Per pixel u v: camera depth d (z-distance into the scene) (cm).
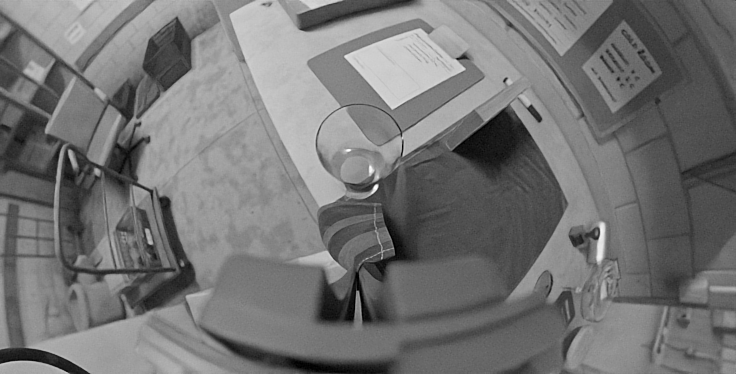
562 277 30.2
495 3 38.2
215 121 125.2
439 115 37.3
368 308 6.3
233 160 119.1
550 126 41.7
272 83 35.8
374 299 5.5
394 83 37.7
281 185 118.7
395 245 29.9
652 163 16.9
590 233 27.3
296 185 119.8
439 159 34.7
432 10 48.9
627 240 26.8
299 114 34.4
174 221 99.8
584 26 21.2
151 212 80.8
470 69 42.1
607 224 28.5
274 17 42.2
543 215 34.0
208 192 110.6
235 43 120.4
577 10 20.3
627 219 26.7
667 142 11.9
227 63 141.5
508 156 36.7
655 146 15.3
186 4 107.9
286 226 112.2
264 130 127.4
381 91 36.8
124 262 52.9
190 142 118.0
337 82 36.7
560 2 22.8
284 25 41.2
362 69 37.9
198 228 102.5
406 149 34.6
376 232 15.6
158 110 121.2
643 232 21.0
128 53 85.8
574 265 31.3
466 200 33.0
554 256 31.6
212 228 104.5
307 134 33.5
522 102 41.6
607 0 12.5
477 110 25.6
